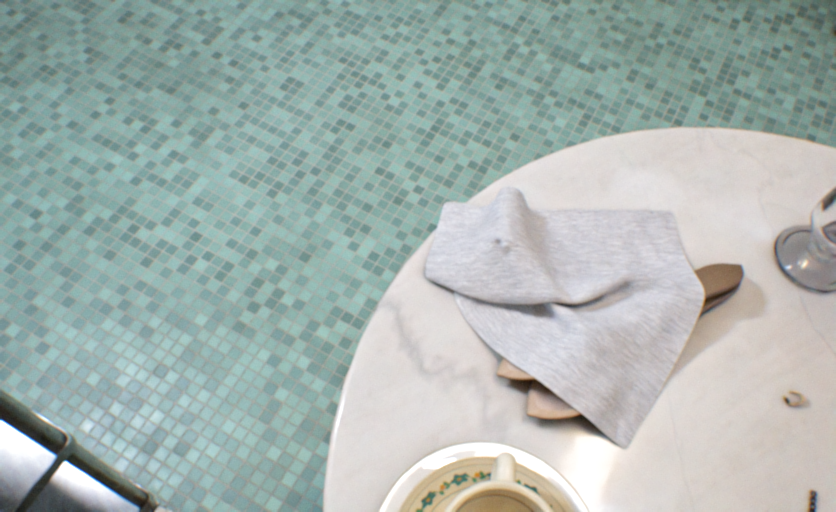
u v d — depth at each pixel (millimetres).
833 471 566
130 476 1259
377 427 565
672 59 1828
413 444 560
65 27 1780
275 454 1290
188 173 1582
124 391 1333
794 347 617
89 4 1824
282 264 1481
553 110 1724
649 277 616
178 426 1306
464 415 574
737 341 618
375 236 1526
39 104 1657
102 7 1821
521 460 538
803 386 600
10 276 1438
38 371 1344
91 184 1555
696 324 624
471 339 606
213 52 1763
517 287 605
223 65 1744
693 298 605
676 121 1726
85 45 1754
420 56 1790
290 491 1259
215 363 1369
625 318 597
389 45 1804
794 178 708
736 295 640
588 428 573
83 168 1575
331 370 1373
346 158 1623
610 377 572
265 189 1571
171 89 1698
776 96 1782
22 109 1647
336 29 1823
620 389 574
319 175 1597
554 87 1761
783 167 715
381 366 591
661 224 672
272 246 1501
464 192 1593
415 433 565
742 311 632
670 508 546
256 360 1376
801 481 561
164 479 1259
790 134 1723
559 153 710
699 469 561
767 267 656
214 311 1422
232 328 1406
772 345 617
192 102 1682
